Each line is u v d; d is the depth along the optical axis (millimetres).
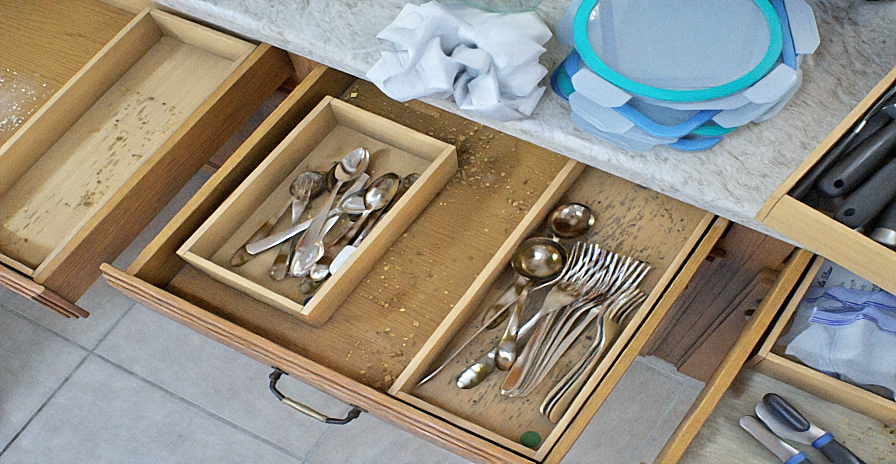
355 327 986
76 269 990
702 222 946
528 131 912
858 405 893
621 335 902
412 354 970
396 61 884
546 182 1045
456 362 958
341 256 983
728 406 928
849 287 967
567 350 957
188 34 1114
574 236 1001
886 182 798
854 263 805
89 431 1712
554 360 947
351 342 979
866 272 806
